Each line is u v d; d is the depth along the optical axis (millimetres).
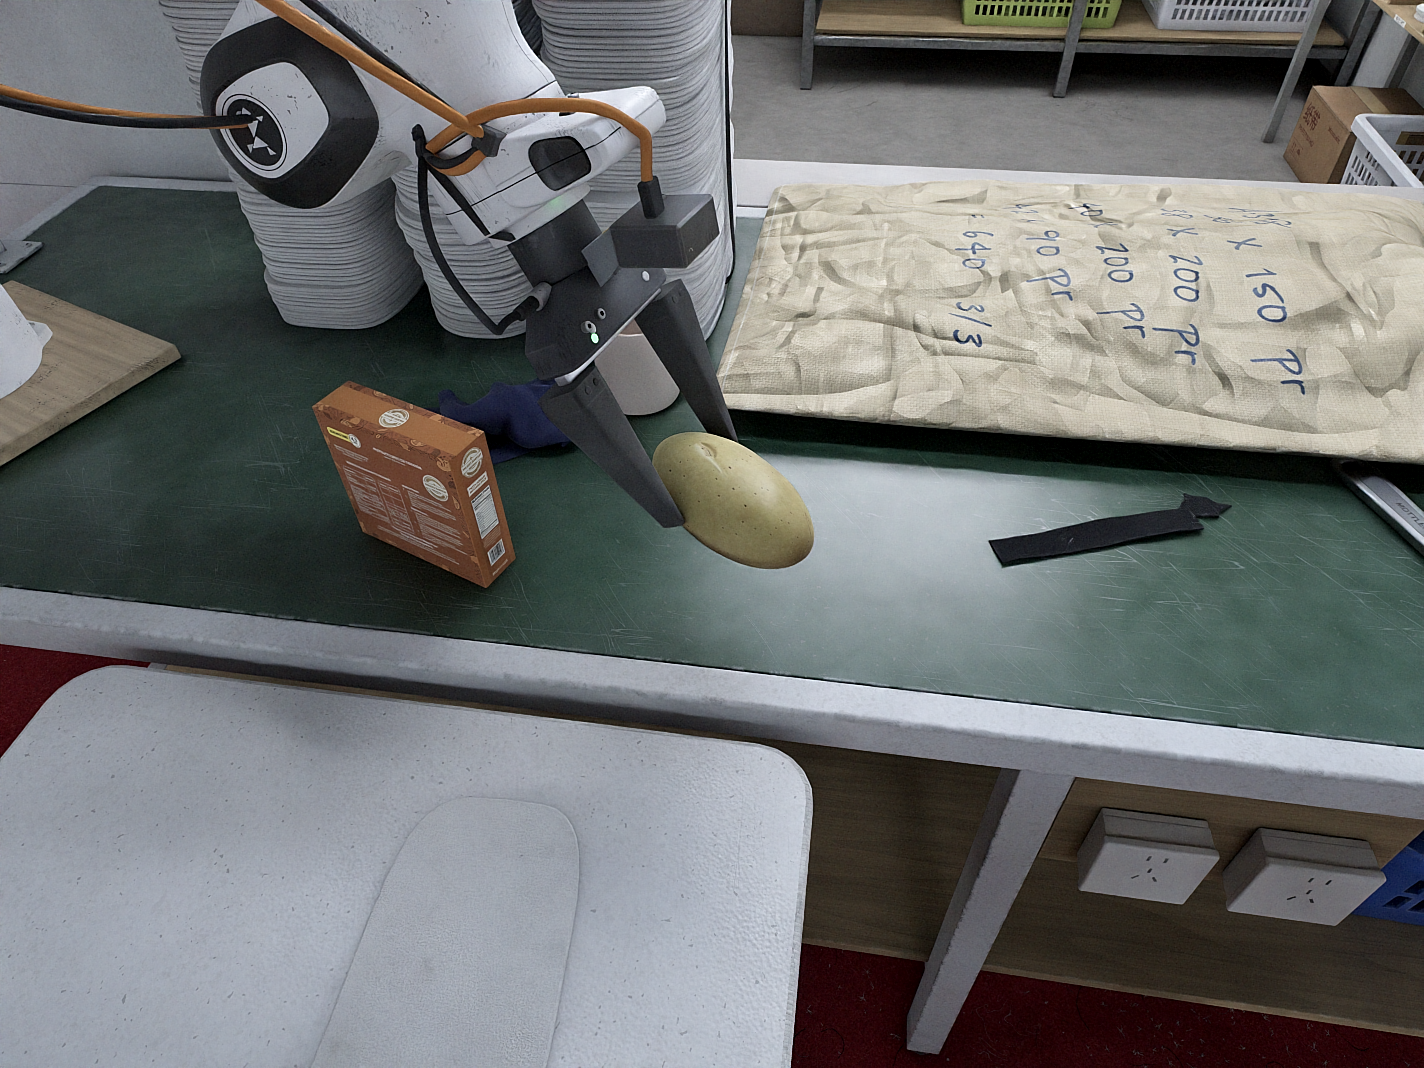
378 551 743
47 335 942
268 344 961
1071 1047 1169
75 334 950
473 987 509
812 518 757
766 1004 503
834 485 785
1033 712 619
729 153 923
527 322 513
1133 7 3480
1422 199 1122
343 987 511
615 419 521
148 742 632
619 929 534
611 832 576
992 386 810
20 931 542
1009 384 811
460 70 444
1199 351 817
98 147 1264
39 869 569
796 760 1252
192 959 528
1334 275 855
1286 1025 1180
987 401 800
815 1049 1174
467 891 548
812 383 823
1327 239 895
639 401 843
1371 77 3096
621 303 531
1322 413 777
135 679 670
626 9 714
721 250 966
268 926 540
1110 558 717
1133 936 1077
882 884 1128
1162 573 705
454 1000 505
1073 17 3203
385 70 394
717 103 864
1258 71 3528
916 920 1096
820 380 825
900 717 619
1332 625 665
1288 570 704
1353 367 794
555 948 523
